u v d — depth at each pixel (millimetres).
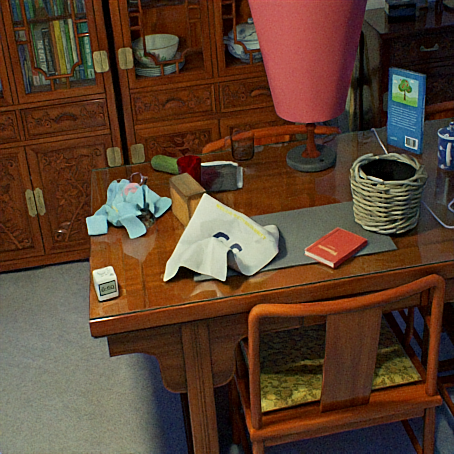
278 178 2526
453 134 2401
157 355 2063
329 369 2059
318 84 2341
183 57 3420
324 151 2602
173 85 3461
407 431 2472
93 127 3487
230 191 2476
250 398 2109
